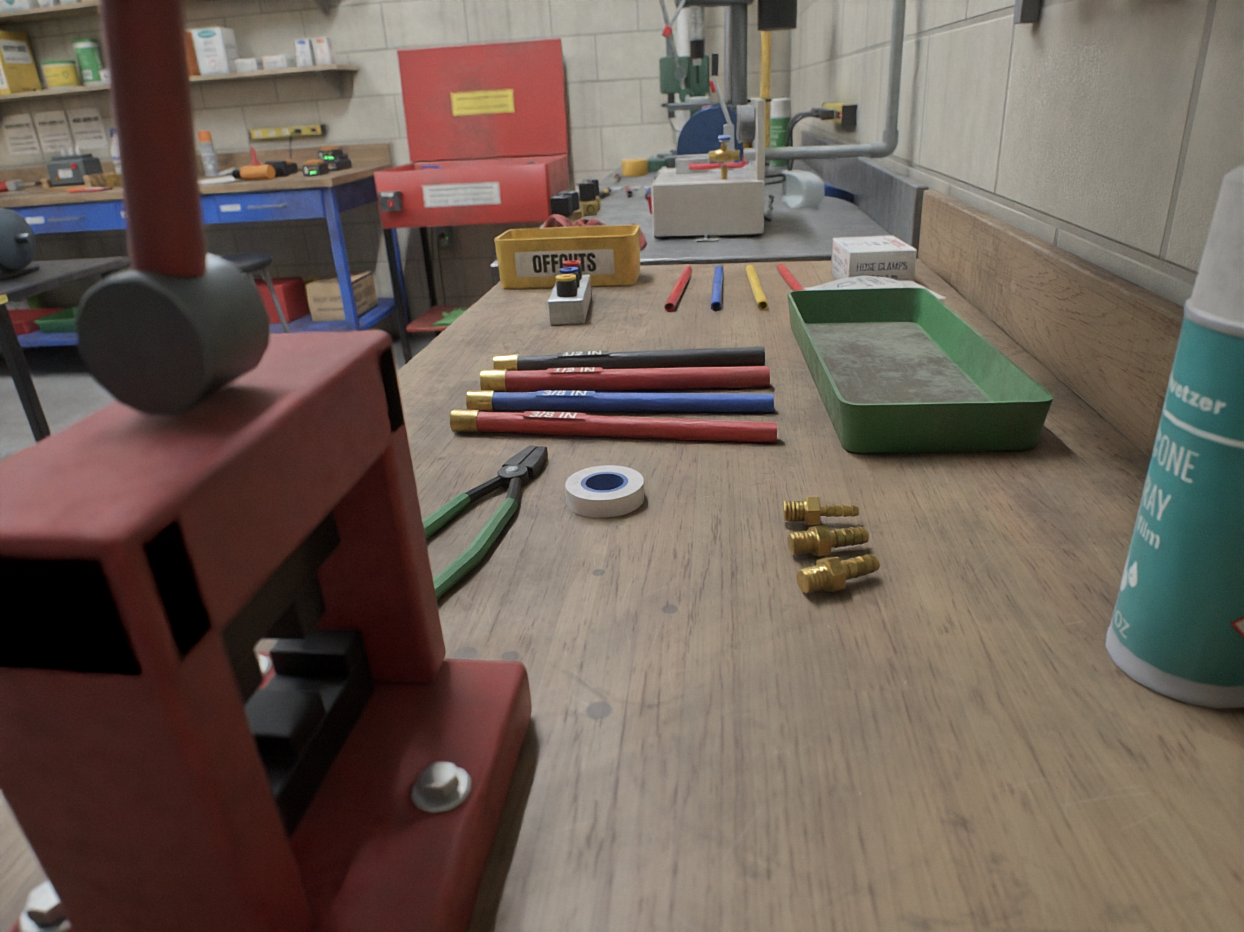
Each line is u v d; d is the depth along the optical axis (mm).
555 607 430
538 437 647
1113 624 368
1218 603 316
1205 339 296
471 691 327
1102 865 271
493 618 424
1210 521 308
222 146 4121
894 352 788
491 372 734
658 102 3816
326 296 3857
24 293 2013
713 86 1532
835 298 888
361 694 317
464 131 3850
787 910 264
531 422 642
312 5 3794
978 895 264
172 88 187
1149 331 552
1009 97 900
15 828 308
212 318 204
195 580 178
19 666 173
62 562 159
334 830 266
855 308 890
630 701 361
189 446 195
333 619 321
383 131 4007
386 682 334
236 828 193
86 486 176
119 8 175
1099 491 516
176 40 184
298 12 3813
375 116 3980
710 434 616
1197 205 542
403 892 243
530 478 578
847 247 1056
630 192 2105
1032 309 766
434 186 3486
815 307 893
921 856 279
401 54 3757
